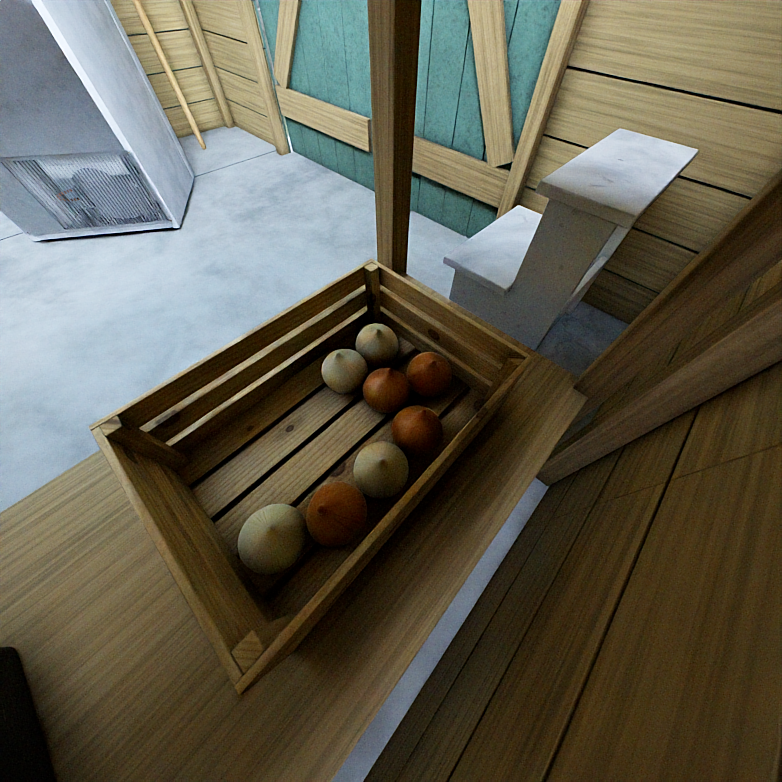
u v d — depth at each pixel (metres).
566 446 0.519
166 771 0.268
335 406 0.468
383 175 0.508
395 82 0.401
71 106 0.797
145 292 0.924
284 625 0.275
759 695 0.122
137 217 1.091
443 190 1.067
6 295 0.902
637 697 0.164
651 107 0.609
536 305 0.653
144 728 0.282
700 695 0.139
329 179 1.368
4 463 0.627
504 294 0.666
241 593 0.297
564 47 0.612
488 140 0.854
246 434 0.439
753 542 0.168
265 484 0.400
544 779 0.179
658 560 0.220
